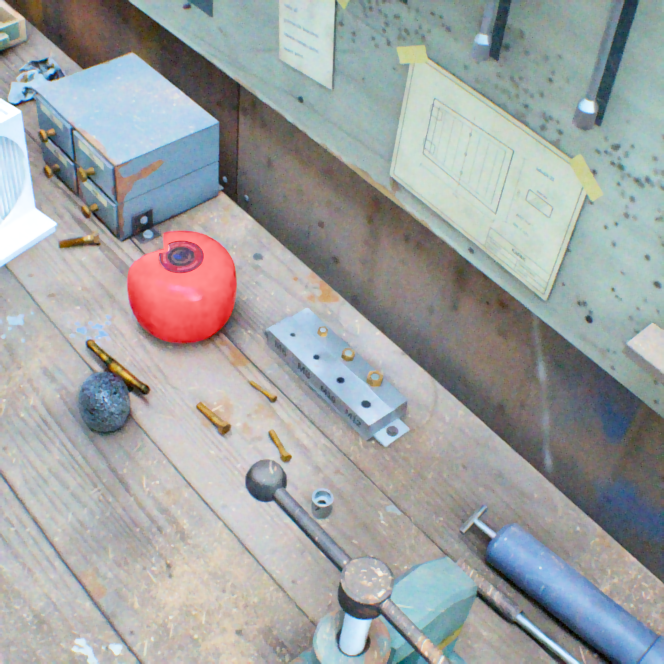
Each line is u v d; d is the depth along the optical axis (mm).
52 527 1133
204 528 1154
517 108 1023
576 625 1069
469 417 1306
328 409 1294
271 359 1344
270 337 1342
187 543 1138
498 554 1117
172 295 1258
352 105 1241
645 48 862
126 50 1704
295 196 1486
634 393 1076
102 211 1473
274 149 1472
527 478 1245
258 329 1380
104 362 1279
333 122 1289
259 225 1529
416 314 1379
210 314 1287
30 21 1989
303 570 1129
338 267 1482
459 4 1018
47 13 1903
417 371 1353
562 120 982
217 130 1470
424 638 717
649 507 1172
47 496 1162
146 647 1043
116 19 1682
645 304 1006
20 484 1169
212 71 1510
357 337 1386
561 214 1040
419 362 1426
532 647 1083
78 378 1290
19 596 1067
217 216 1535
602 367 1099
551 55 954
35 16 1957
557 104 978
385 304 1428
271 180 1519
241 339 1364
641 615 1120
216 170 1526
